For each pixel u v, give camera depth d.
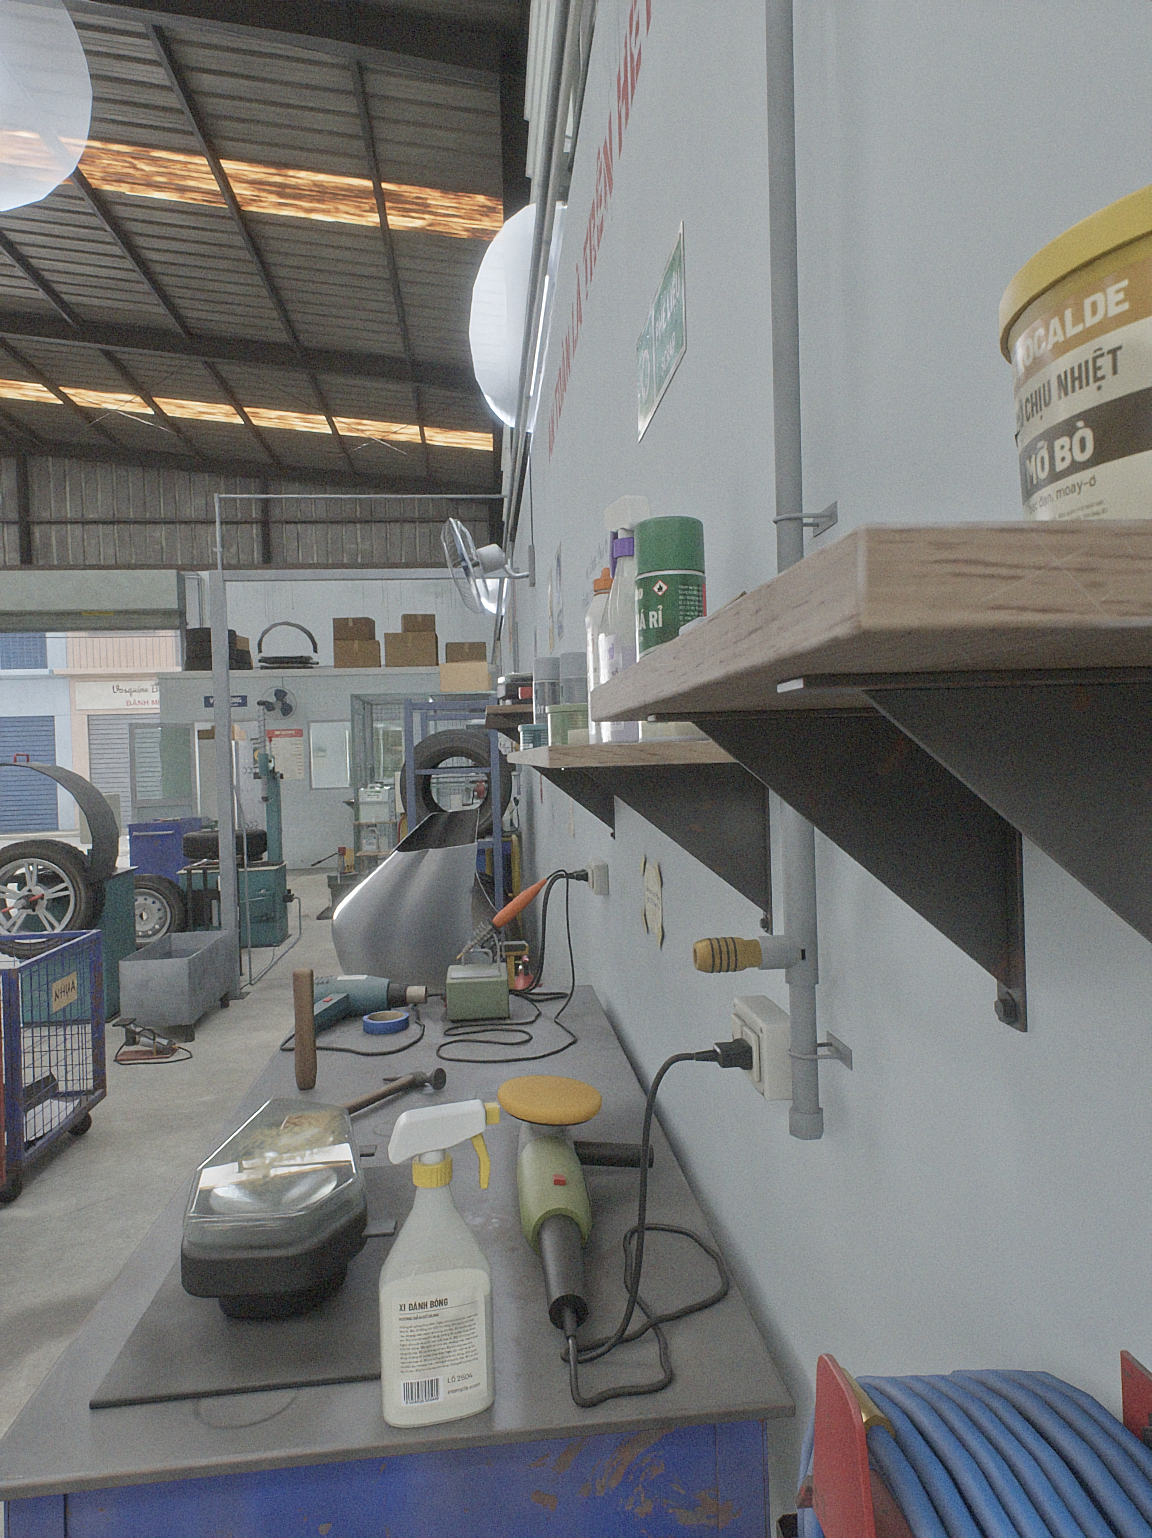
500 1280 1.019
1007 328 0.269
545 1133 1.229
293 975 1.626
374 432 14.421
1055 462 0.250
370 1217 1.151
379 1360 0.879
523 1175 1.129
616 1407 0.819
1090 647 0.210
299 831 13.007
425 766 5.052
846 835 0.499
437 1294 0.802
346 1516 0.807
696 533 0.858
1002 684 0.266
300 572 5.894
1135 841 0.280
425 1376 0.801
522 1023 1.978
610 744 0.827
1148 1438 0.405
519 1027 1.961
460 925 2.445
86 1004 5.411
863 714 0.489
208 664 13.048
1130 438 0.230
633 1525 0.830
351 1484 0.807
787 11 0.742
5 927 5.058
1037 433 0.258
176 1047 4.765
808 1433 0.519
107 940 5.444
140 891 7.199
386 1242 1.091
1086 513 0.242
